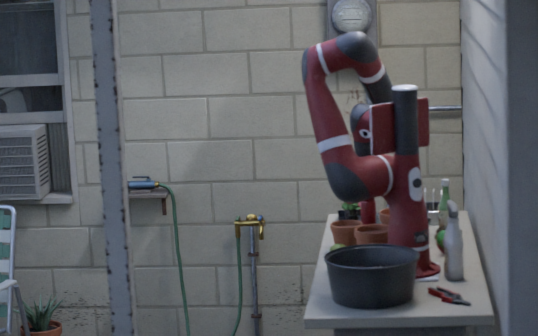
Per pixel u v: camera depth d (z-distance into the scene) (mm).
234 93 5722
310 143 5731
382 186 4001
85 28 5731
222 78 5714
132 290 3352
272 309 5893
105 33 3203
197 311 5929
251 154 5766
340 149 3949
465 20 5116
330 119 3963
